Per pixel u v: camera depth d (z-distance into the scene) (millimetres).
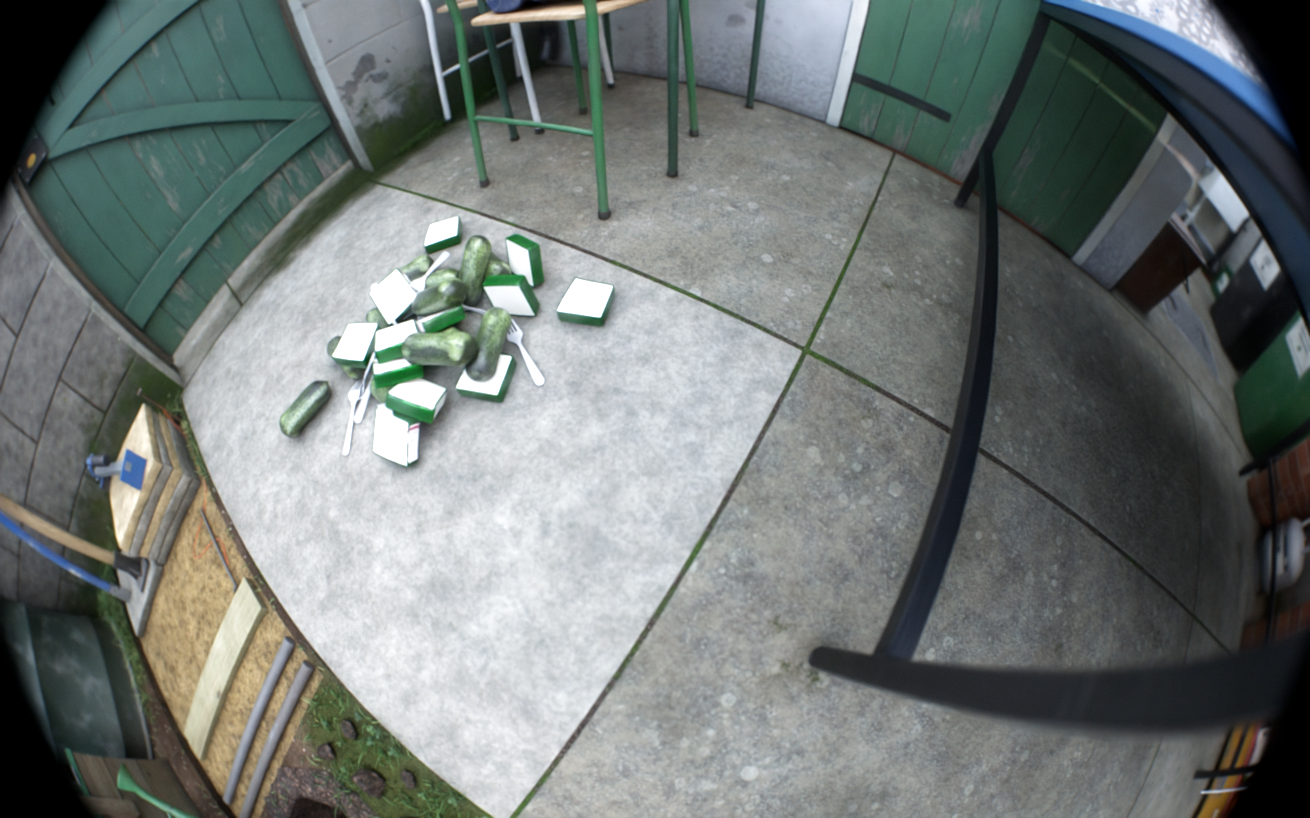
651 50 1177
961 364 730
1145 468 610
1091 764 343
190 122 449
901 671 296
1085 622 492
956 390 705
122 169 306
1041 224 909
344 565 583
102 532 471
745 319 773
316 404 677
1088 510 586
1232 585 384
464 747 471
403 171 1067
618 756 476
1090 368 732
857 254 850
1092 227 771
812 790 440
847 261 842
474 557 598
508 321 708
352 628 539
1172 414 670
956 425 461
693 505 630
